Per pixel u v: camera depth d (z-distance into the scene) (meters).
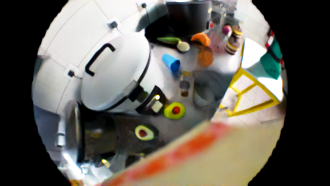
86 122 0.246
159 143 0.328
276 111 0.534
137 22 0.491
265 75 0.247
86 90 0.203
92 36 0.338
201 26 0.430
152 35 0.633
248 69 0.302
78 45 0.300
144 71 0.214
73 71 0.334
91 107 0.196
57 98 0.304
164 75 0.448
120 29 0.442
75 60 0.330
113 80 0.186
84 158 0.177
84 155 0.180
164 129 0.346
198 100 0.261
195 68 0.411
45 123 0.217
